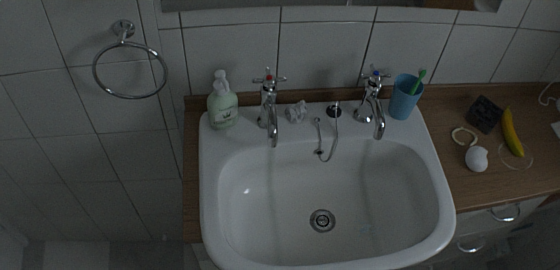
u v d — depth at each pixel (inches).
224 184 35.08
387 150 38.14
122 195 51.10
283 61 36.10
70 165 44.35
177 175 48.67
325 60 36.65
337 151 38.12
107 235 60.89
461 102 42.36
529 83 42.58
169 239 64.00
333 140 36.86
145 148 43.57
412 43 36.12
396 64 38.13
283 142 36.21
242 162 36.20
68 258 59.95
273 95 33.75
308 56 36.00
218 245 29.83
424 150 36.55
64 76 33.40
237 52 34.55
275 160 37.70
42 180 46.22
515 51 38.38
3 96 33.78
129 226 58.80
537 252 55.04
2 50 29.48
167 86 36.56
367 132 37.43
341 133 37.17
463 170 36.82
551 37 37.12
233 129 36.67
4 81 32.30
